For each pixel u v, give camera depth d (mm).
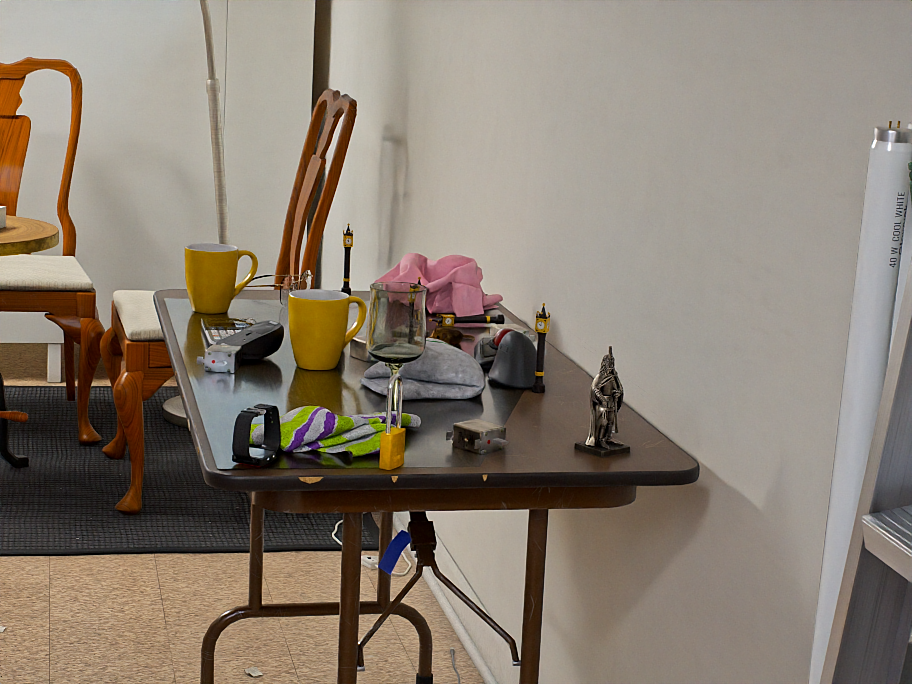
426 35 4240
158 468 4817
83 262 5650
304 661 3574
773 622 2191
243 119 5661
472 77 3775
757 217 2251
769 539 2205
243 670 3513
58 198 5276
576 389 2670
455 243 3920
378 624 2362
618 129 2803
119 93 5568
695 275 2465
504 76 3509
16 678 3418
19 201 5573
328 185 4425
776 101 2195
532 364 2665
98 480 4681
